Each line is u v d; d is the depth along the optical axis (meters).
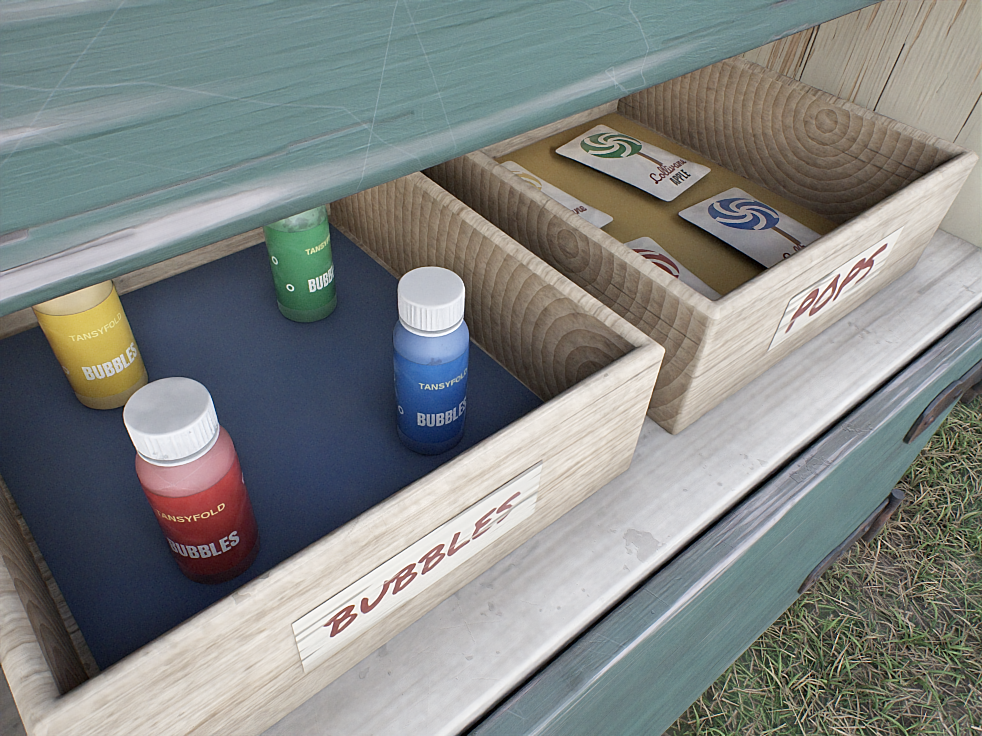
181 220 0.071
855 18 0.569
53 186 0.062
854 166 0.539
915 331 0.493
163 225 0.070
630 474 0.396
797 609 0.839
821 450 0.425
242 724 0.279
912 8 0.538
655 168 0.588
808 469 0.415
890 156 0.517
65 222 0.064
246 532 0.320
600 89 0.099
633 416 0.358
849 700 0.771
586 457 0.349
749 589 0.477
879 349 0.478
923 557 0.893
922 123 0.563
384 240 0.491
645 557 0.360
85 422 0.392
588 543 0.364
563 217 0.411
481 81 0.085
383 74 0.076
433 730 0.299
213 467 0.284
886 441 0.489
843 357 0.471
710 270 0.516
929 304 0.514
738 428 0.423
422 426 0.369
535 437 0.301
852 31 0.574
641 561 0.358
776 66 0.632
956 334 0.505
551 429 0.307
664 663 0.425
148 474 0.279
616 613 0.347
